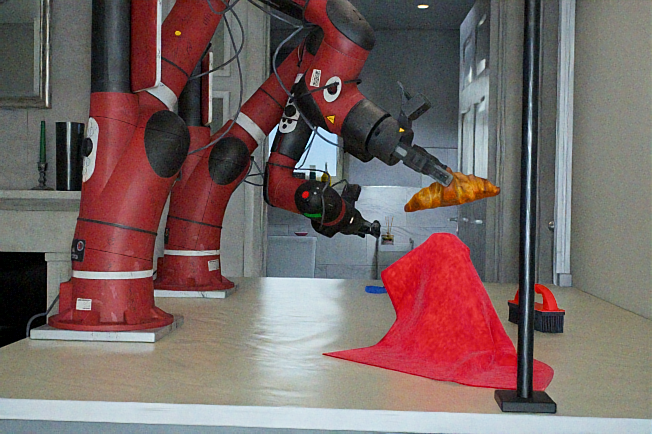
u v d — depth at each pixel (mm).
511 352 1207
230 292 2057
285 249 6314
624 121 1942
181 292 1990
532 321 960
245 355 1258
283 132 2129
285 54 6476
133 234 1405
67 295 1423
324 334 1471
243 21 3345
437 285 1278
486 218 3419
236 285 2146
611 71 2059
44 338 1368
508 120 3273
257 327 1539
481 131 3605
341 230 2162
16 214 3028
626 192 1916
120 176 1407
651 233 1737
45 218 3021
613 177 2024
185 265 2021
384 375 1129
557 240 2462
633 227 1860
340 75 1474
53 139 3093
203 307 1814
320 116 1491
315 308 1829
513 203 3270
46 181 3022
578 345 1401
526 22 958
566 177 2459
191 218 2018
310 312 1761
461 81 4247
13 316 3064
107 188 1406
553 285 2454
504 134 3278
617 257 1979
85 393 997
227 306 1838
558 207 2460
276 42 6497
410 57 6434
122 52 1423
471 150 3865
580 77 2374
